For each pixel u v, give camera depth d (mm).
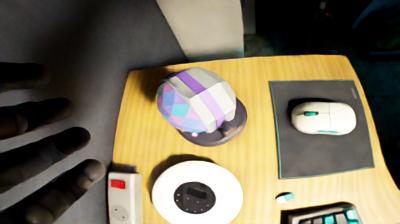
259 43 1301
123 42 397
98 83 313
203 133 287
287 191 244
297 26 1325
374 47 951
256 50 1275
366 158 230
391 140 588
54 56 206
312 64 333
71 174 87
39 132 179
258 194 251
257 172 268
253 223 229
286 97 311
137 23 461
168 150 311
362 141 245
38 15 171
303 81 318
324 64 328
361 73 1030
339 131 245
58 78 219
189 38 823
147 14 522
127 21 408
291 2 1504
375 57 999
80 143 103
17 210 56
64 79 231
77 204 207
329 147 257
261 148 283
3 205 134
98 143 297
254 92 330
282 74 336
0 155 62
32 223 55
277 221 223
